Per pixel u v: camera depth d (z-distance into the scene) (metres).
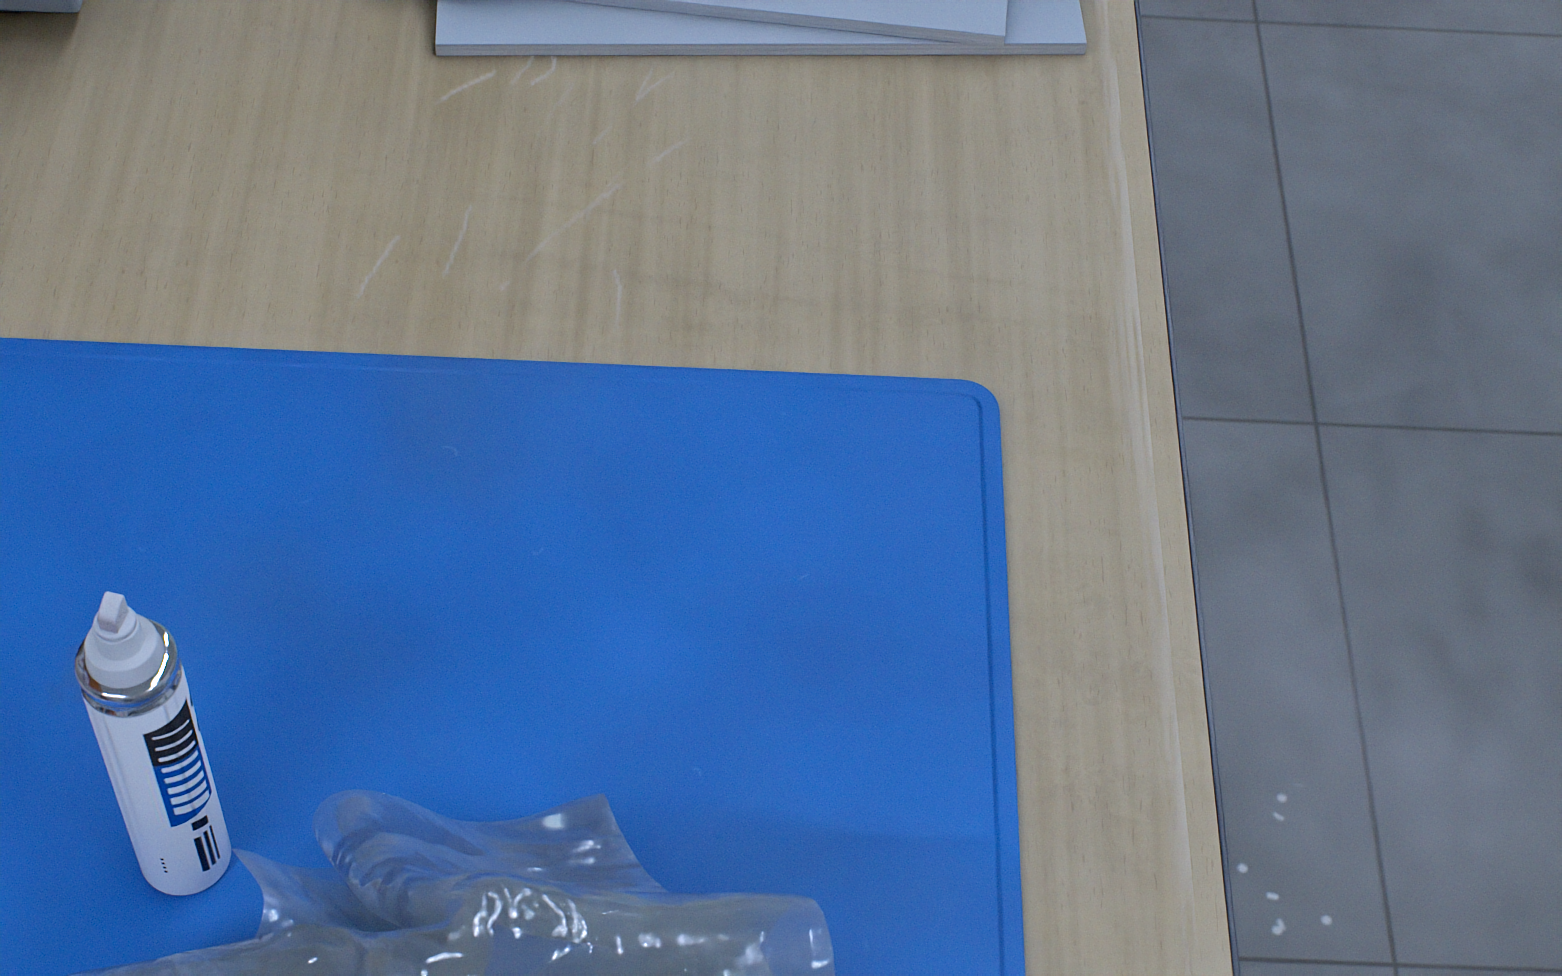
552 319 0.717
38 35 0.781
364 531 0.665
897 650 0.649
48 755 0.619
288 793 0.615
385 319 0.714
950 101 0.780
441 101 0.770
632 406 0.696
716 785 0.621
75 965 0.584
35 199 0.737
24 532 0.660
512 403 0.695
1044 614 0.660
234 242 0.730
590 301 0.722
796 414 0.696
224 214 0.737
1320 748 1.676
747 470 0.683
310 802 0.613
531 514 0.671
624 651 0.645
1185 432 1.842
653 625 0.650
